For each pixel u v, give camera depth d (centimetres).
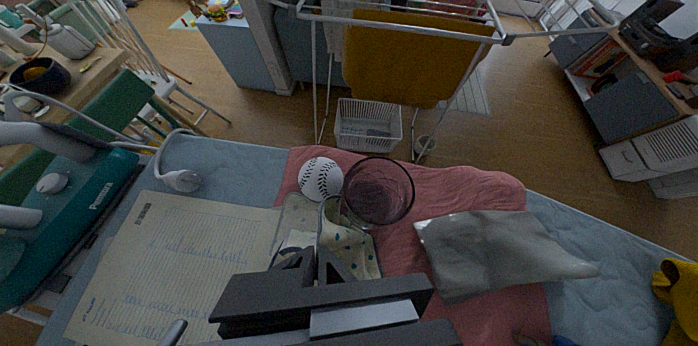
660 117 106.5
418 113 151.2
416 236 24.3
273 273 6.6
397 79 63.6
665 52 113.7
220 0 114.6
